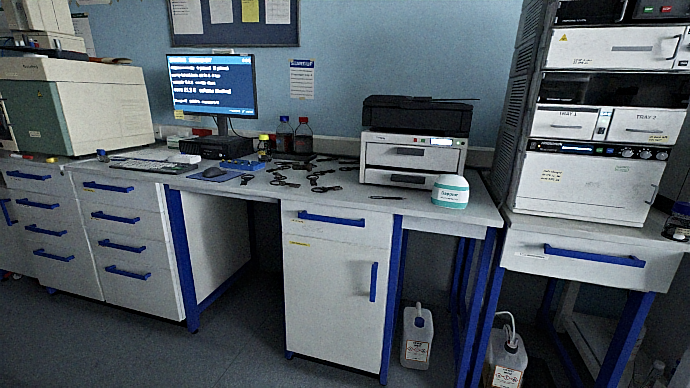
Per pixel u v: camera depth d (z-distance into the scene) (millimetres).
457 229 1058
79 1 1983
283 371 1436
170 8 1816
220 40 1791
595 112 865
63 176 1471
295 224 1191
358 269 1175
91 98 1546
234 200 1887
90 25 2016
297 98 1783
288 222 1197
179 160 1519
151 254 1466
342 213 1121
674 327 1295
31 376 1368
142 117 1828
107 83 1612
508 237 987
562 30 830
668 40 778
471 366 1263
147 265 1501
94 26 2010
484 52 1463
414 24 1507
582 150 901
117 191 1343
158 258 1461
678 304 1289
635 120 843
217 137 1696
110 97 1636
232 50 1780
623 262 880
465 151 1107
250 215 2034
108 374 1391
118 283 1601
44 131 1470
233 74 1545
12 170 1561
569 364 1372
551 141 916
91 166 1409
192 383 1362
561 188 947
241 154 1675
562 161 924
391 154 1181
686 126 1032
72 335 1599
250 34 1732
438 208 1034
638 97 1000
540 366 1499
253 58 1496
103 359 1466
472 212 1009
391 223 1081
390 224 1083
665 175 1097
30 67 1372
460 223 1049
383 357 1316
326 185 1246
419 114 1112
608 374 1083
